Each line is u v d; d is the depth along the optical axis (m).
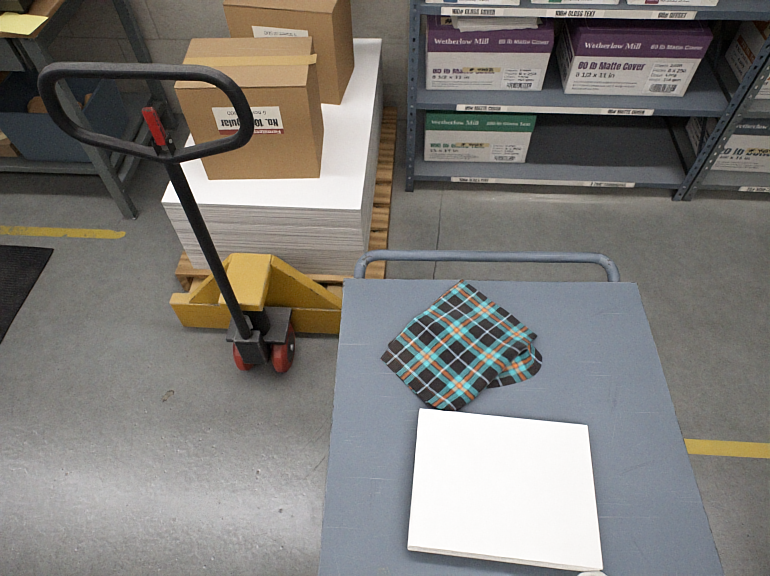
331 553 0.826
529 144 2.487
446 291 1.108
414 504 0.831
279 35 1.881
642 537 0.833
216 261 1.361
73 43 2.535
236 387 1.908
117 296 2.146
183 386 1.914
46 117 2.108
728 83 2.120
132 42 2.371
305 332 2.036
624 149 2.457
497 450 0.878
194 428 1.823
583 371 0.998
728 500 1.662
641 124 2.558
